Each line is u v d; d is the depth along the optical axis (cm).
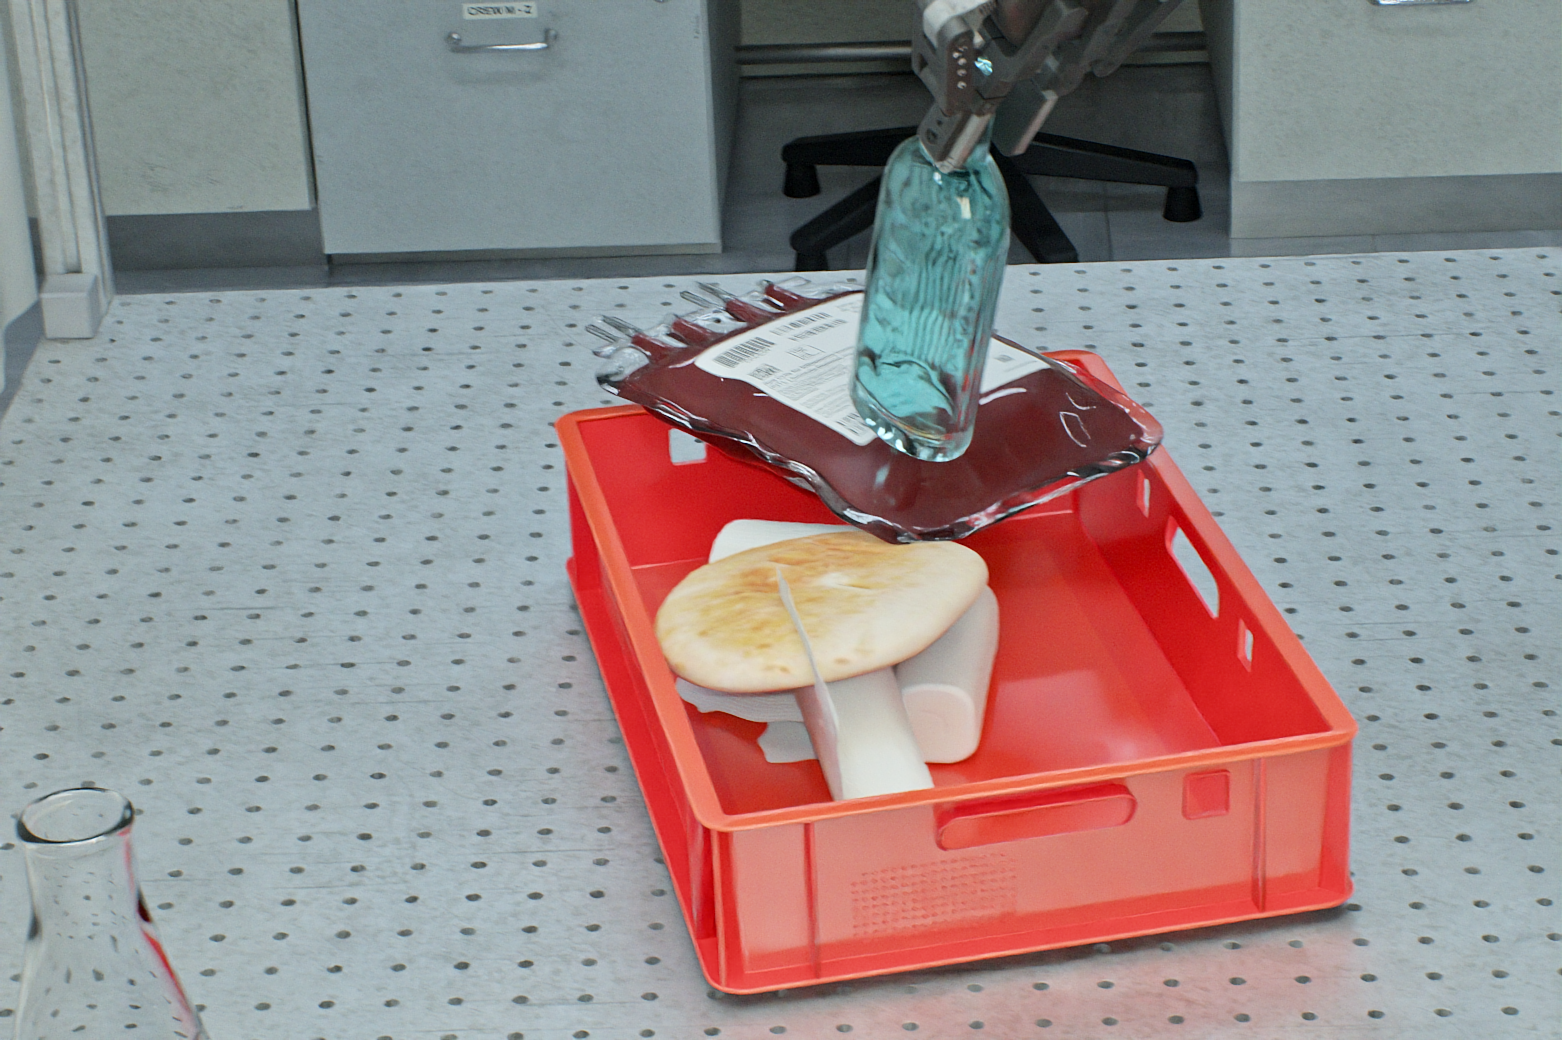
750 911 147.3
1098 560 179.8
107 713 171.6
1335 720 149.6
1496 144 437.0
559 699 170.8
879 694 158.6
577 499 176.0
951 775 162.8
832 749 153.3
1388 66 433.4
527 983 150.4
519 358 204.5
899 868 147.8
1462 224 448.4
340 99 439.7
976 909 149.4
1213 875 150.9
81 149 207.8
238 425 198.5
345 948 153.3
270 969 152.4
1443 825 157.8
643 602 161.2
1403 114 435.9
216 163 443.7
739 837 145.6
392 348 206.4
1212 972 148.9
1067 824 158.8
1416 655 170.8
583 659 174.1
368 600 180.2
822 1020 147.2
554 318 209.1
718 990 149.4
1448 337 201.4
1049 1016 146.7
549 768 165.4
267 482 192.2
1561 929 150.5
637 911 154.8
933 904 148.9
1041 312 206.8
